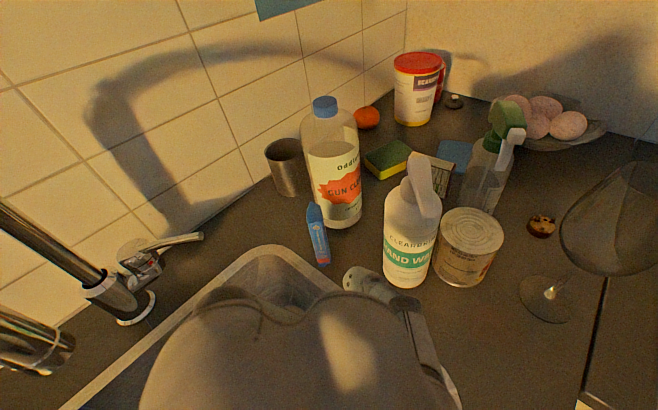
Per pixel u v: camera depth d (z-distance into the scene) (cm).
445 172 49.8
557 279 41.6
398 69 64.1
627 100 61.4
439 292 41.5
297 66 57.1
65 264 32.5
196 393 6.9
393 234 34.3
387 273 42.2
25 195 33.8
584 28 59.1
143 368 39.3
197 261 48.3
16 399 35.6
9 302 36.8
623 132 65.1
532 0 61.7
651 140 62.7
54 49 30.8
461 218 40.0
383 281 21.7
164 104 41.3
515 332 37.0
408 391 7.8
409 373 8.3
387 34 75.9
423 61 64.7
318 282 43.8
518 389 32.8
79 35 31.8
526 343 36.0
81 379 36.7
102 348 39.3
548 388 32.6
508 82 74.2
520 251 45.3
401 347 8.7
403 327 9.7
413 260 36.5
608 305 38.6
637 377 32.8
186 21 39.2
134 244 38.9
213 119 48.0
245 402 6.8
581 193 53.0
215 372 7.3
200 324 8.7
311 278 44.3
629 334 35.9
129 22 34.6
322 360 8.1
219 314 8.9
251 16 45.8
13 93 29.8
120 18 33.8
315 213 39.0
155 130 41.8
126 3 33.7
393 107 80.3
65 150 34.9
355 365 7.8
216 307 9.3
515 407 31.6
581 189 53.7
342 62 66.8
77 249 40.3
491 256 36.7
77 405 34.5
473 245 36.7
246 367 7.5
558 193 53.4
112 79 35.6
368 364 7.9
